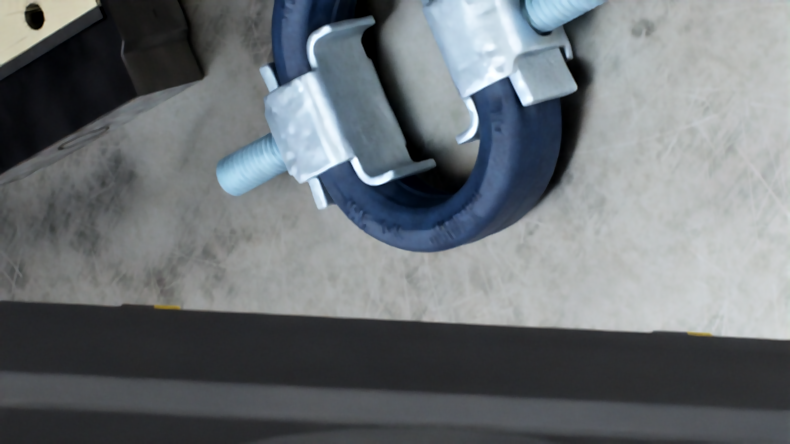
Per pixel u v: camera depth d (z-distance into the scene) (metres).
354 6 0.511
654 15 0.473
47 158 0.565
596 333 0.217
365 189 0.496
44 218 0.586
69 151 0.570
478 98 0.474
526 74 0.470
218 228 0.553
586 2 0.464
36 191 0.586
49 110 0.545
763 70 0.461
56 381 0.197
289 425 0.195
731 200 0.471
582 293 0.496
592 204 0.490
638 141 0.481
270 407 0.197
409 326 0.217
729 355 0.213
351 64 0.507
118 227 0.572
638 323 0.489
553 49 0.481
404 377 0.201
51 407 0.196
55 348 0.205
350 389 0.198
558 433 0.196
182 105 0.552
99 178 0.573
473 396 0.198
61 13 0.536
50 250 0.587
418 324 0.218
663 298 0.484
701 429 0.196
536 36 0.470
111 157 0.569
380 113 0.508
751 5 0.460
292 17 0.498
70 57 0.538
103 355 0.204
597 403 0.197
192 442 0.190
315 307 0.540
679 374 0.206
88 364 0.201
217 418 0.196
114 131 0.567
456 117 0.506
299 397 0.197
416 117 0.513
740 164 0.468
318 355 0.207
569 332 0.217
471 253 0.511
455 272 0.514
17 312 0.215
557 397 0.198
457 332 0.216
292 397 0.197
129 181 0.567
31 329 0.210
